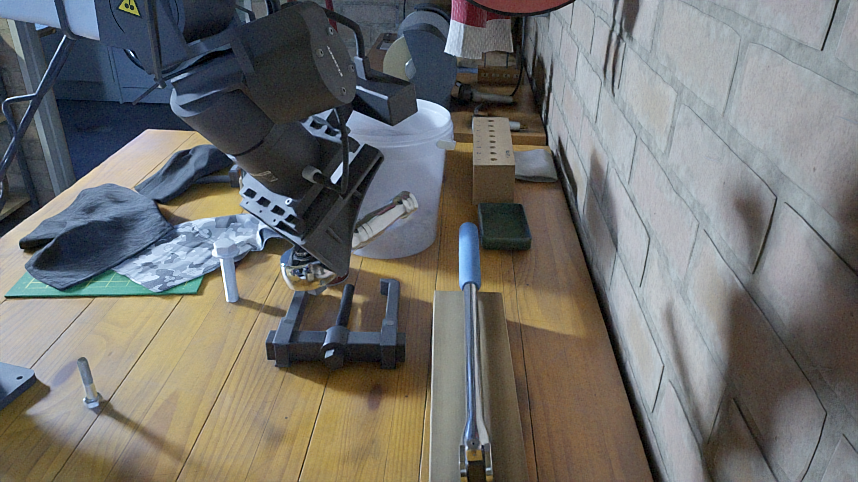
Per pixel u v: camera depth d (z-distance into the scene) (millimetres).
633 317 717
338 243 562
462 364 681
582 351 771
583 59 1084
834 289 343
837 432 338
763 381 416
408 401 688
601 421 669
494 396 640
